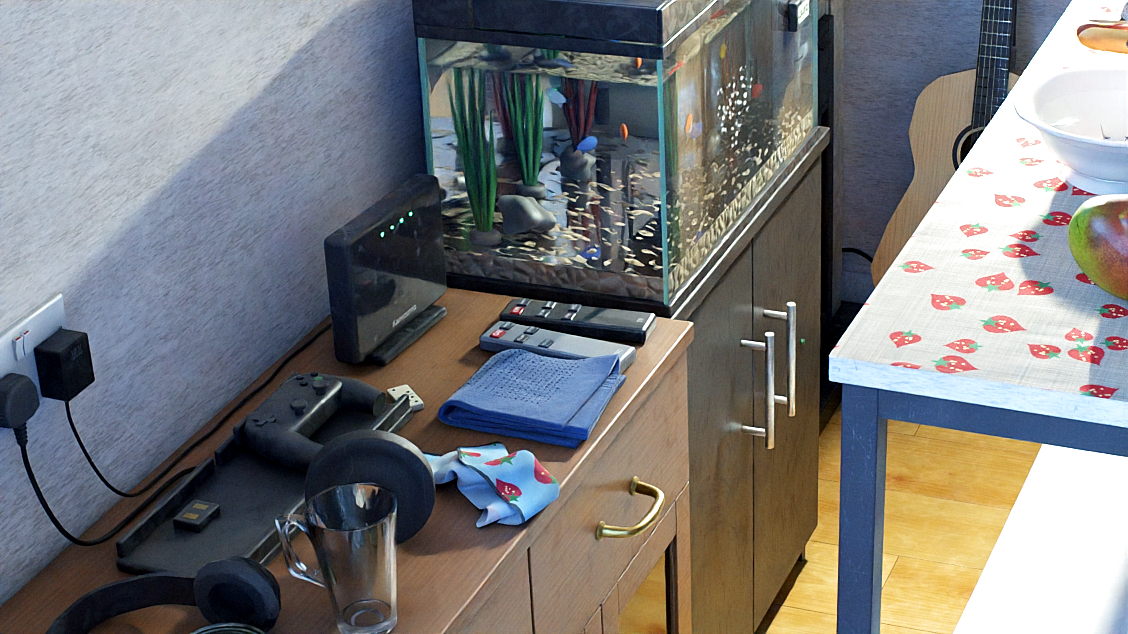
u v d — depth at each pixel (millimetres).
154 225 2088
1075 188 2311
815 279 3056
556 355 2267
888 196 3925
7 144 1844
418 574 1914
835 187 3825
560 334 2302
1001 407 1923
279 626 1846
